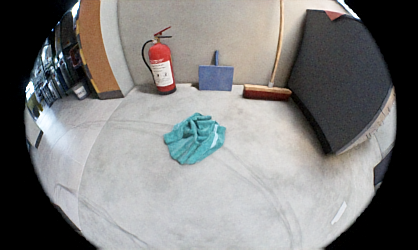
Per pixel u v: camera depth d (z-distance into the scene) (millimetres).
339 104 349
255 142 538
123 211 239
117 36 503
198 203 328
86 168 333
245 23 532
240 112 697
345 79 274
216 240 198
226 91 869
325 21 204
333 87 379
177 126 553
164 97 802
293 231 164
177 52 726
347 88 274
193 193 359
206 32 607
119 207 248
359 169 245
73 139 444
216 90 869
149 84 948
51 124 476
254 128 605
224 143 536
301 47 568
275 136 563
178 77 905
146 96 817
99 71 576
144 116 655
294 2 272
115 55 579
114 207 238
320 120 509
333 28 184
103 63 532
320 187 303
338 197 198
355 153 368
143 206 286
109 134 533
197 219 275
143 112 682
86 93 868
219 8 451
